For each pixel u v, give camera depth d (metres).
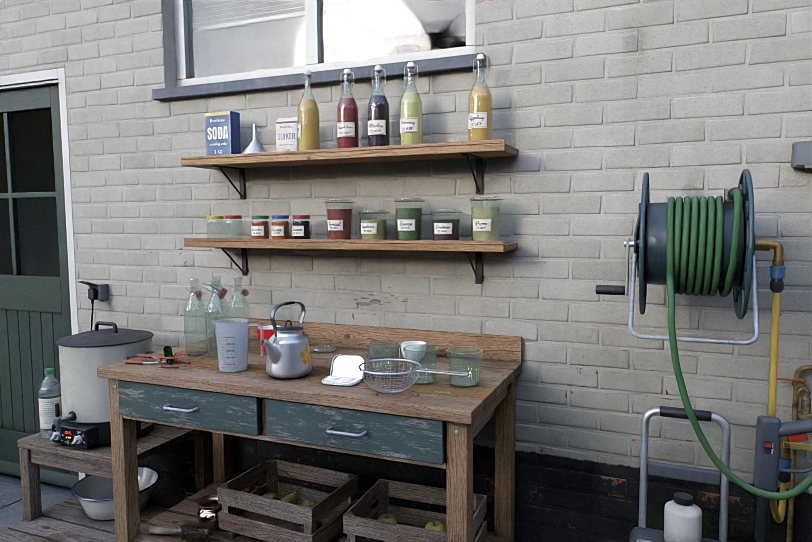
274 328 1.954
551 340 2.156
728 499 1.979
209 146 2.505
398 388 1.839
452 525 1.707
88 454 2.385
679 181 1.959
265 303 2.609
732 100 1.885
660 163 1.976
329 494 2.148
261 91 2.535
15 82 3.078
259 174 2.568
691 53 1.918
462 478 1.684
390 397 1.766
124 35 2.788
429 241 2.083
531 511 2.232
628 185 2.018
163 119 2.742
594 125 2.047
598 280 2.081
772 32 1.832
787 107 1.833
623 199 2.027
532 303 2.171
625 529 2.112
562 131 2.086
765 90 1.853
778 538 1.933
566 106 2.076
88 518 2.560
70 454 2.423
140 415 2.101
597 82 2.031
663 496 2.053
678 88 1.941
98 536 2.414
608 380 2.092
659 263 1.653
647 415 1.895
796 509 1.907
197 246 2.465
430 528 2.085
